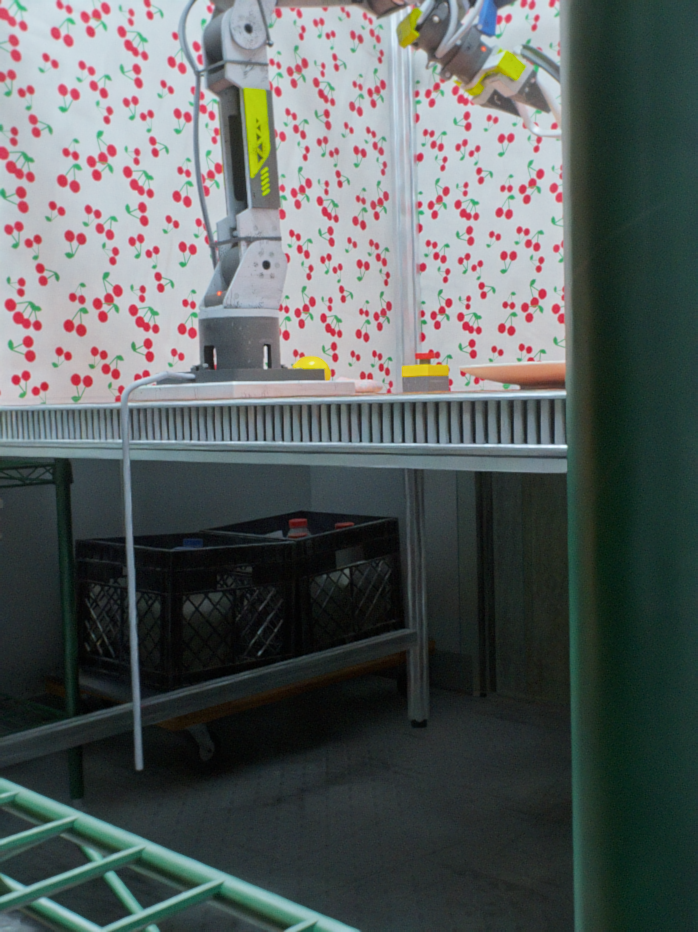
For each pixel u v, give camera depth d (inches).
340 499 113.87
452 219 90.11
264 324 49.67
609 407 6.07
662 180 5.88
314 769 84.49
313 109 85.41
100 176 71.51
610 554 6.13
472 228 88.82
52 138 68.90
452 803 76.69
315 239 85.87
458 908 61.12
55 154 69.08
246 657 96.29
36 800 11.38
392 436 38.23
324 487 115.35
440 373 87.80
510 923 59.23
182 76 76.16
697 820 6.10
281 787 80.82
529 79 54.92
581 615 6.35
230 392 46.10
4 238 66.67
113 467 98.85
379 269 91.36
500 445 35.02
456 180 89.58
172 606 83.81
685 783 6.09
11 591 91.91
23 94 67.39
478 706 100.01
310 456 43.06
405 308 92.04
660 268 5.91
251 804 77.63
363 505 111.70
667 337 5.93
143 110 73.85
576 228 6.21
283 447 44.50
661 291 5.92
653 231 5.90
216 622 87.67
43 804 11.27
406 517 93.23
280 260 50.56
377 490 110.25
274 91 82.41
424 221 92.07
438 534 105.25
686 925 6.14
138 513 100.90
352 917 60.44
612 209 5.99
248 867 67.25
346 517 106.32
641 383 5.98
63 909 11.51
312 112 85.34
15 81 66.98
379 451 41.03
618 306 6.01
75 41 69.95
